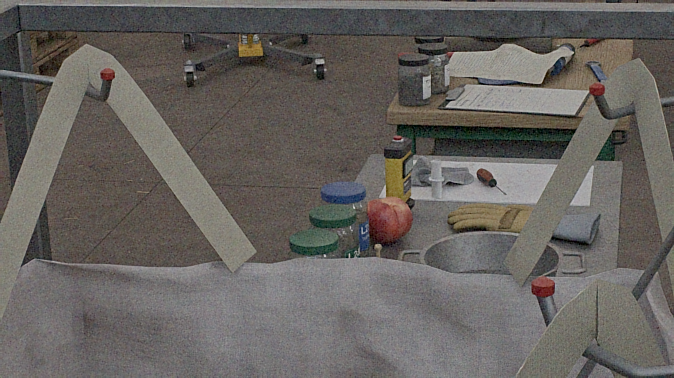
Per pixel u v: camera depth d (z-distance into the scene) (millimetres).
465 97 3462
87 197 5624
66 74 1861
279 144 6207
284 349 2042
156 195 5621
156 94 7053
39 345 2032
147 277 2018
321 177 5767
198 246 5086
